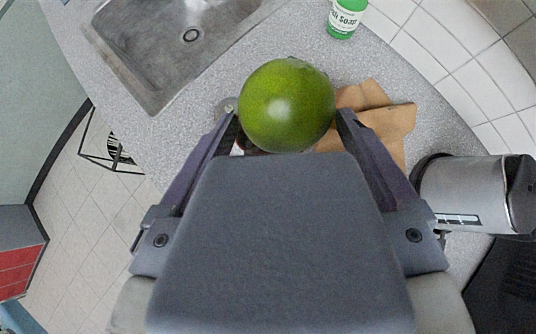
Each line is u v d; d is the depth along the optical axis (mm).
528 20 161
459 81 363
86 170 1301
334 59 437
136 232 1257
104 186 1290
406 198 70
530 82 222
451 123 424
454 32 292
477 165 256
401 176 81
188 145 411
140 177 1302
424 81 436
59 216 1251
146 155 408
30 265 1063
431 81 428
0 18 402
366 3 337
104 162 1311
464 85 359
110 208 1272
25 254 967
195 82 427
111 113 418
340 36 427
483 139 408
